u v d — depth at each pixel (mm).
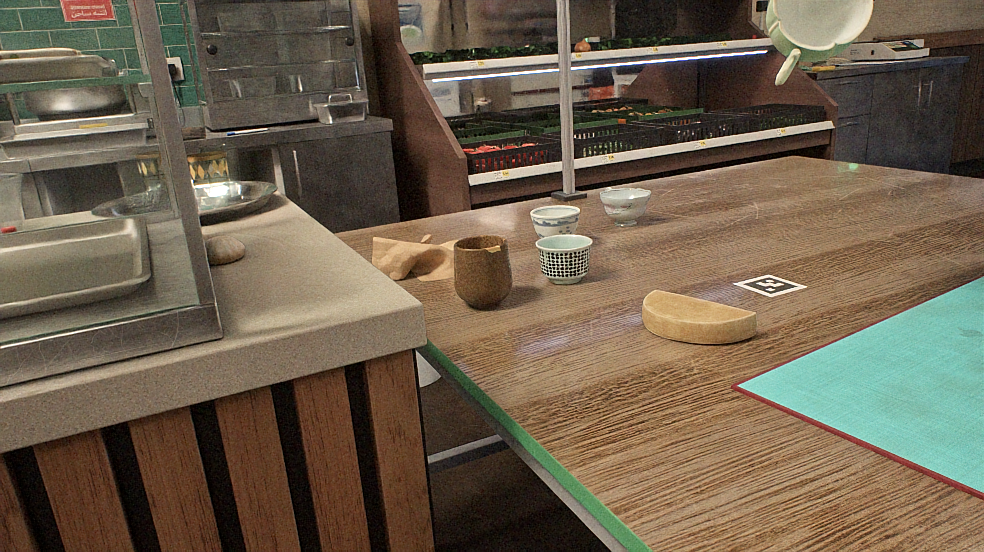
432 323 882
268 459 578
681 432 598
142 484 554
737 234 1177
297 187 2361
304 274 690
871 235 1118
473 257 882
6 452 497
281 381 547
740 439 581
